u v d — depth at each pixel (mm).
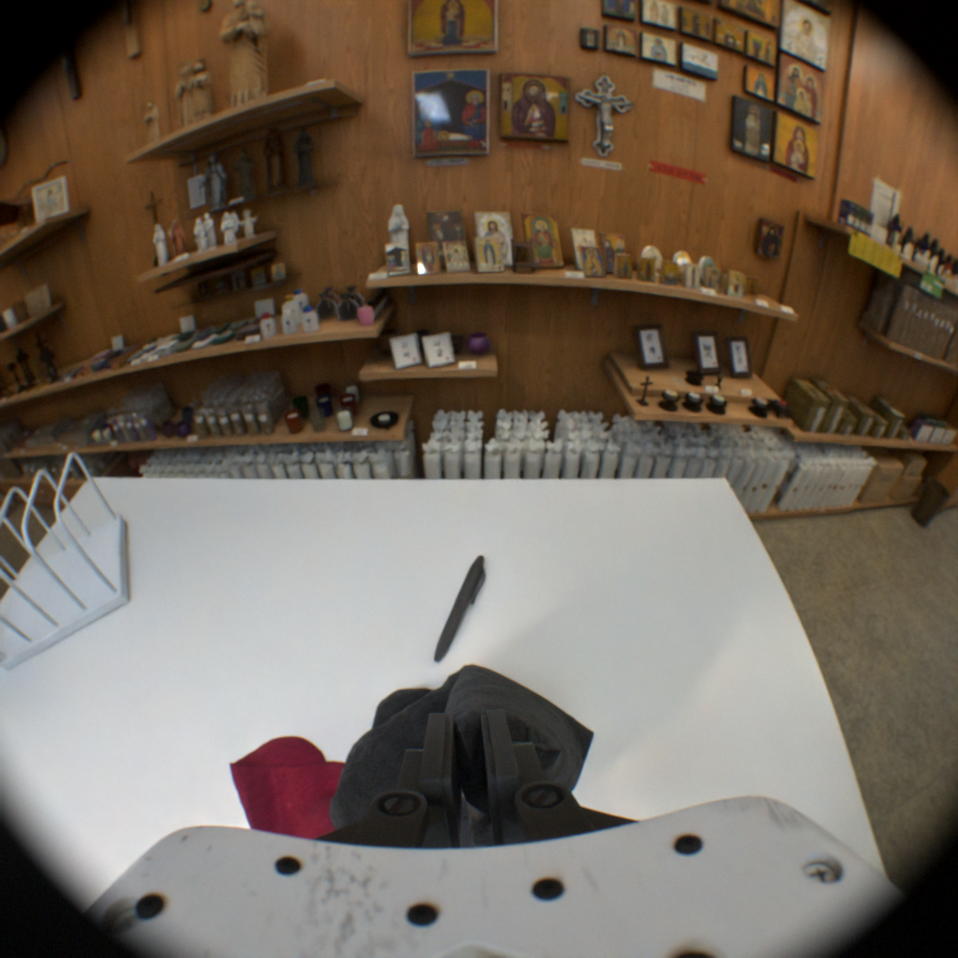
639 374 1286
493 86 830
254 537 437
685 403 1192
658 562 415
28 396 1067
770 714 263
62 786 153
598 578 402
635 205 1074
